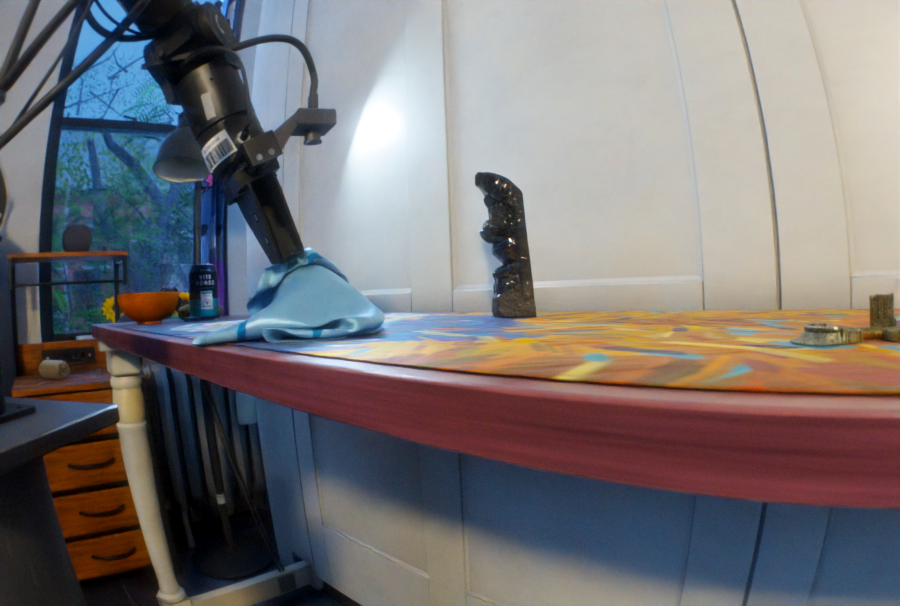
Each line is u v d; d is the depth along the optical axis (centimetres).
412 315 73.9
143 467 88.8
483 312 74.4
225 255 175.4
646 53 57.4
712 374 15.9
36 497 19.4
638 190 60.4
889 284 39.6
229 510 154.4
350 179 98.6
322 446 110.7
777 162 47.6
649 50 57.1
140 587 105.7
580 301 66.2
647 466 13.7
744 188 50.7
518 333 36.5
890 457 8.9
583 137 64.9
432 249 83.5
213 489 144.7
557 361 21.6
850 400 10.5
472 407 18.0
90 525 98.5
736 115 50.2
